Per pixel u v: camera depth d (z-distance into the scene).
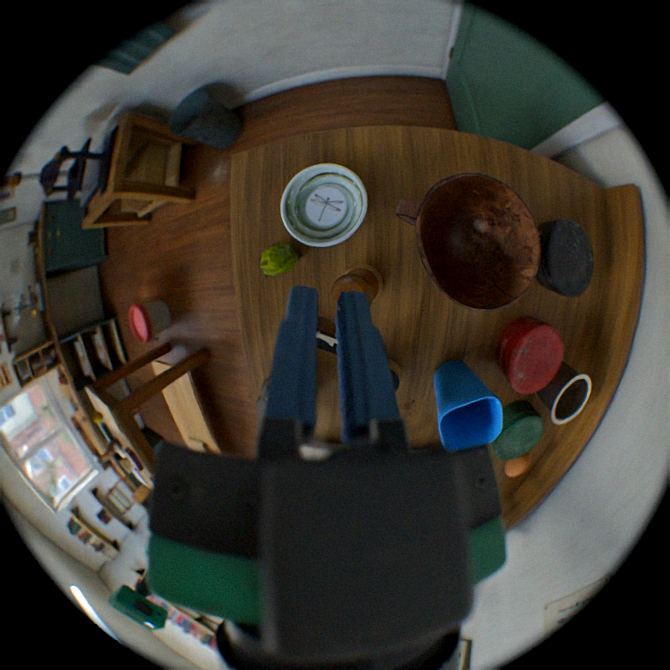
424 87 0.549
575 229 0.115
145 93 0.326
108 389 1.981
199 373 1.610
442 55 0.309
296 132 0.821
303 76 0.594
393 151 0.180
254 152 0.211
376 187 0.202
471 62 0.217
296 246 0.248
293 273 0.262
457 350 0.244
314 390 0.057
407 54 0.370
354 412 0.055
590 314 0.164
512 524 0.256
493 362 0.235
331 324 0.273
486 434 0.177
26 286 0.658
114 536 1.301
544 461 0.244
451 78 0.414
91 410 1.656
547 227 0.137
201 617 0.823
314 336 0.069
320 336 0.269
